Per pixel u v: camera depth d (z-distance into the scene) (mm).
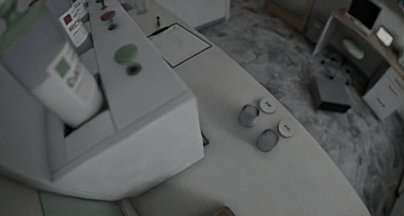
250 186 429
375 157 1126
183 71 678
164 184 446
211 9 2187
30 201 112
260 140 503
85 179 200
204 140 502
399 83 905
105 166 209
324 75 1784
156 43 793
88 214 219
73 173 172
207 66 686
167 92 230
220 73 661
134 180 312
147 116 211
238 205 402
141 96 229
